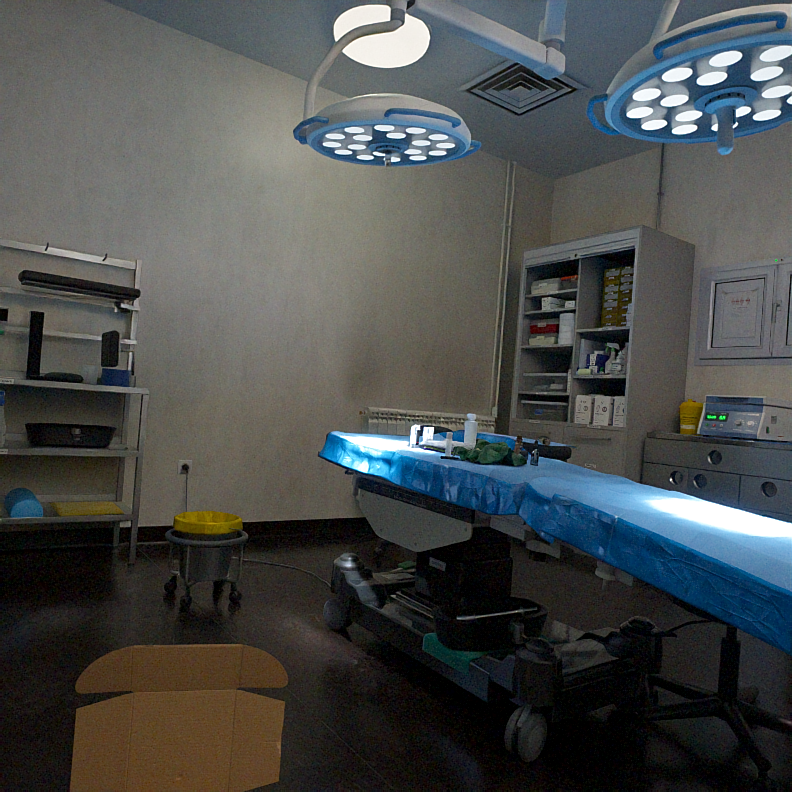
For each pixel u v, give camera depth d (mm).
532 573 3697
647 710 1809
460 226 4958
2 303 3235
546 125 4532
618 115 1754
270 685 1271
